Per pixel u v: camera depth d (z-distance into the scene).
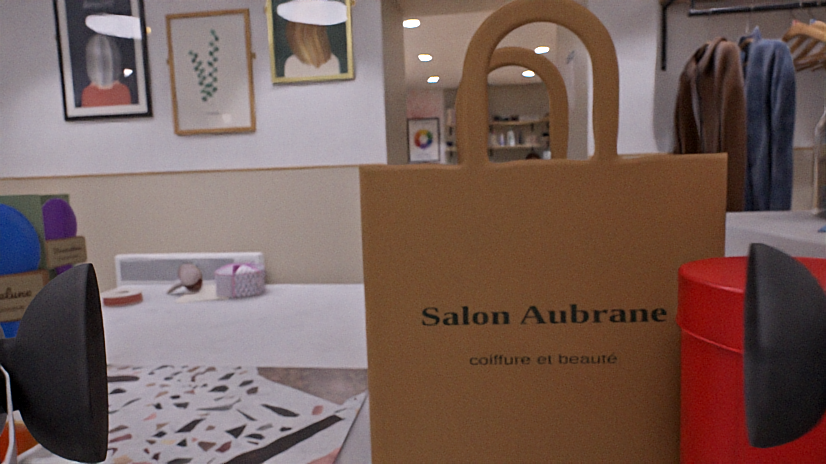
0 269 0.414
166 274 2.502
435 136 6.875
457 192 0.297
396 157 2.714
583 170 0.292
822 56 1.803
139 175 2.560
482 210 0.297
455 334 0.305
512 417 0.308
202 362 0.563
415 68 5.482
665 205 0.291
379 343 0.307
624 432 0.305
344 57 2.361
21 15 2.558
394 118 2.674
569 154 2.710
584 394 0.304
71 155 2.598
